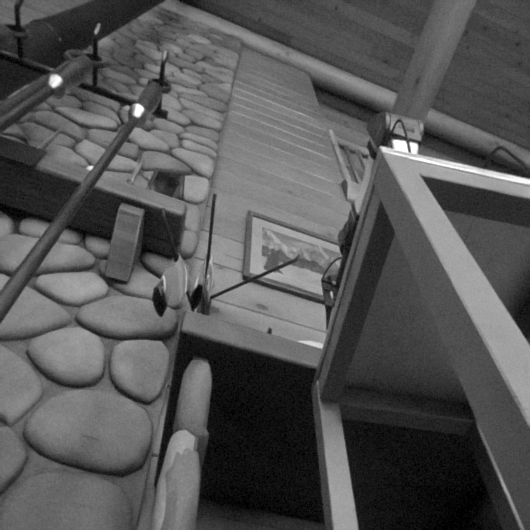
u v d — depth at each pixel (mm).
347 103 5303
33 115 1903
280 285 1622
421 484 915
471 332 264
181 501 513
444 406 682
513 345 251
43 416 909
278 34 4858
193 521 513
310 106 3834
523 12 4305
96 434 915
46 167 1280
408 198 388
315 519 995
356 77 5017
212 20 4659
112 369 1058
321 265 1851
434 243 330
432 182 454
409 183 415
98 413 953
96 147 1822
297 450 849
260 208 2068
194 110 2602
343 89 4994
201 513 928
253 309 1496
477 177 477
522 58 4671
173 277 1021
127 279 1285
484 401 244
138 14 2511
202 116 2539
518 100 5068
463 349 271
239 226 1875
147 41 3390
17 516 757
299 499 948
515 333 261
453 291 291
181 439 582
